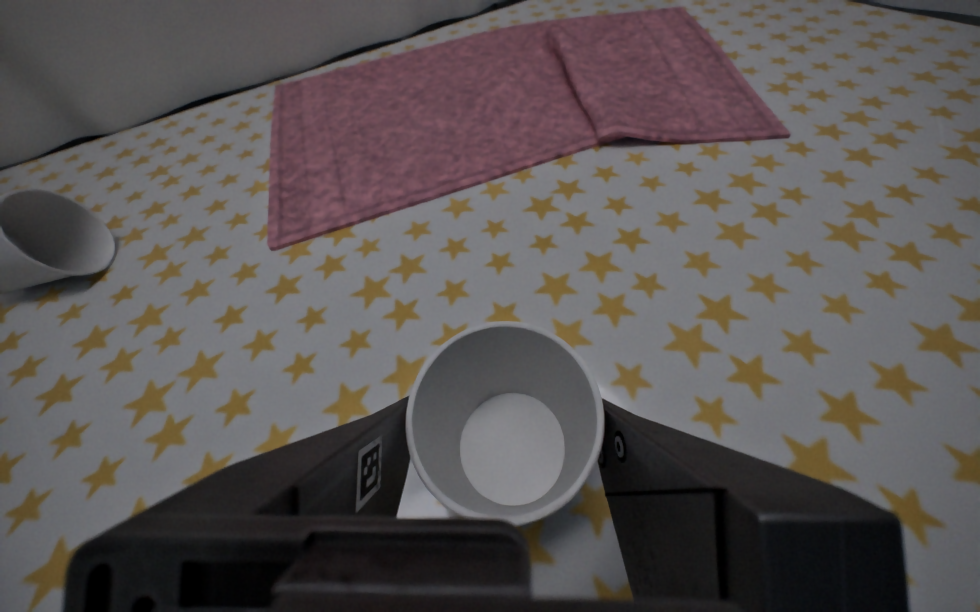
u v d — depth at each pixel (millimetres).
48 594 144
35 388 205
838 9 401
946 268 192
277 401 185
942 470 139
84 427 187
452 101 349
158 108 412
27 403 200
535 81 351
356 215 264
